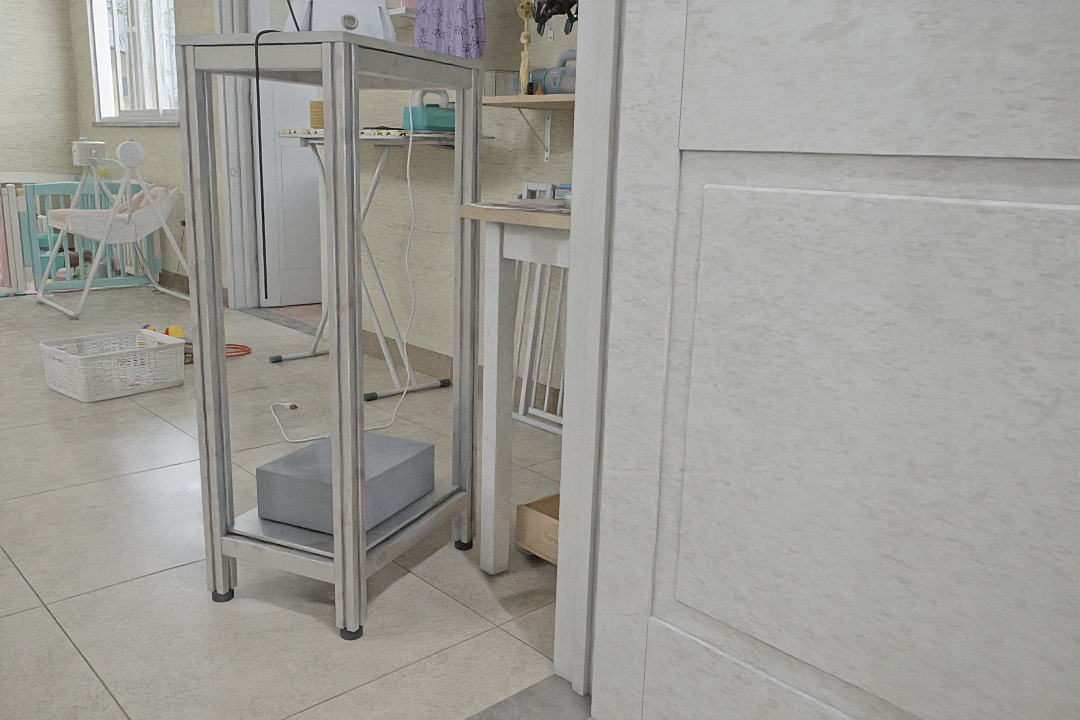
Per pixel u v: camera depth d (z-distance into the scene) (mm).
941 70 865
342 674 1474
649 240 1161
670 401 1180
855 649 1021
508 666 1512
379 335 3185
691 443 1157
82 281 4967
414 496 1812
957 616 927
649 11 1111
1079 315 807
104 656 1503
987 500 889
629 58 1144
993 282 857
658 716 1265
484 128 3007
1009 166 838
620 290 1209
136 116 5407
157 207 4398
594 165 1273
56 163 6038
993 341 864
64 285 4908
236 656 1515
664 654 1241
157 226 4544
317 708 1383
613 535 1283
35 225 4756
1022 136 820
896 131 905
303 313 4610
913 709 978
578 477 1385
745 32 1016
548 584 1803
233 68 1433
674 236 1135
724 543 1139
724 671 1165
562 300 2841
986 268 860
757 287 1052
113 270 5306
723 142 1058
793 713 1094
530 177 2874
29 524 2004
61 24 5904
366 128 2889
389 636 1593
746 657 1144
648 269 1168
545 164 2815
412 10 2932
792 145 992
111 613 1640
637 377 1208
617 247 1203
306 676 1465
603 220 1258
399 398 3105
